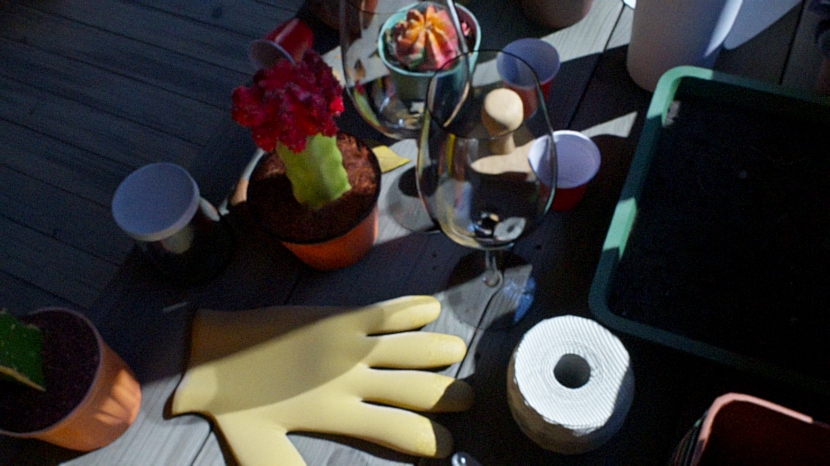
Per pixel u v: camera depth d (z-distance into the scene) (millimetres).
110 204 1765
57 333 480
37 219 1769
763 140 543
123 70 1975
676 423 494
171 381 550
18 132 1915
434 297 557
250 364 543
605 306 478
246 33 1987
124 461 525
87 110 1921
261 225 518
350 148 541
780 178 528
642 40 585
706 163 540
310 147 464
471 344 536
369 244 570
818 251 498
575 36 664
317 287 574
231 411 524
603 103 625
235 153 648
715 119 557
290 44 652
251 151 647
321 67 444
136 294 591
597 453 488
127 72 1970
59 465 530
